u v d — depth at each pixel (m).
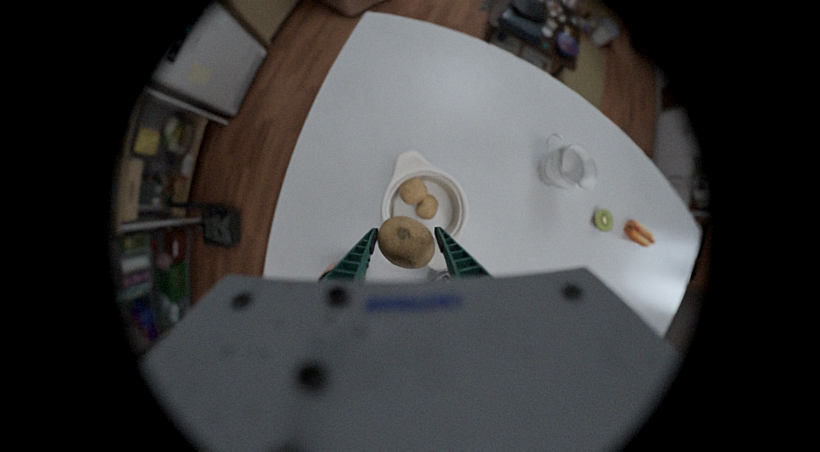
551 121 0.372
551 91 0.361
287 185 0.403
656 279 0.421
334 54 1.141
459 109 0.376
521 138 0.381
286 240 0.420
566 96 0.360
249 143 1.238
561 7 0.735
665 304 0.436
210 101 0.886
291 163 0.396
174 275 1.135
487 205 0.403
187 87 0.665
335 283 0.051
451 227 0.379
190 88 0.689
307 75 1.165
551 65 1.109
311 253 0.422
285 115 1.210
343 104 0.378
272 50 1.120
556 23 0.768
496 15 0.789
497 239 0.412
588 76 1.096
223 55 0.771
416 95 0.374
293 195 0.406
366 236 0.145
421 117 0.381
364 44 0.355
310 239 0.418
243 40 0.832
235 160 1.256
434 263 0.342
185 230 1.215
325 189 0.403
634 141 1.158
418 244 0.132
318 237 0.417
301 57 1.140
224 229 1.199
